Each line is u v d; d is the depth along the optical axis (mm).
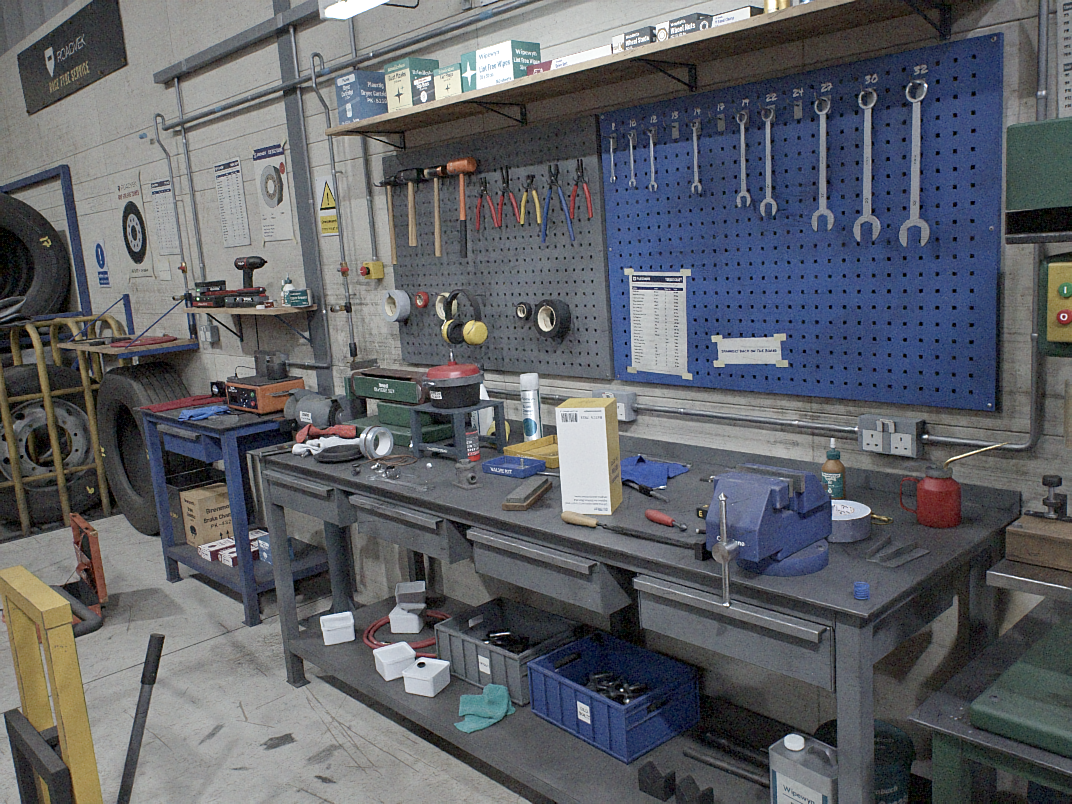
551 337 2957
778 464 2505
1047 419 1992
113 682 3600
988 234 1992
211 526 4559
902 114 2082
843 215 2227
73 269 6578
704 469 2623
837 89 2183
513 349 3200
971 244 2022
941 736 1593
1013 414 2042
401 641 3346
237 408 4198
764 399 2512
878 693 2414
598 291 2859
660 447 2805
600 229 2808
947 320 2089
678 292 2632
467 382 2898
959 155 2008
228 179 4582
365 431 3031
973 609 2099
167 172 5111
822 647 1716
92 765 1868
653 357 2742
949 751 1587
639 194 2674
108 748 3108
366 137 3664
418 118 3126
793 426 2429
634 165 2669
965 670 1746
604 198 2807
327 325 4112
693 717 2630
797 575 1794
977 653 2110
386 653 3105
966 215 2019
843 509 2046
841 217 2232
